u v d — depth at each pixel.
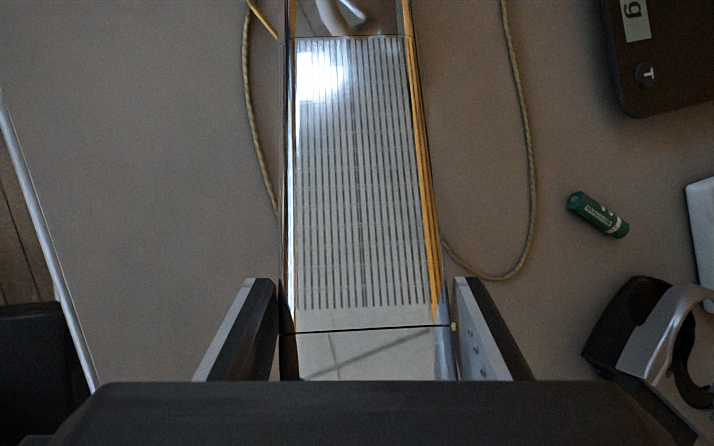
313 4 0.169
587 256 0.339
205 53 0.246
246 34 0.249
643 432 0.072
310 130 0.152
